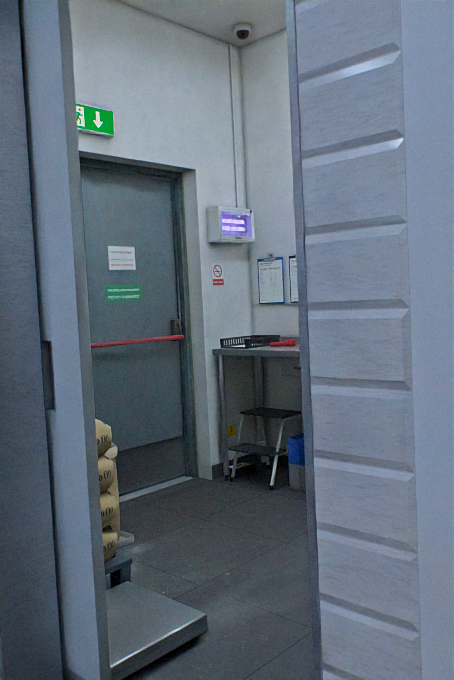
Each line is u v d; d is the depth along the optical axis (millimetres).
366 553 830
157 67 4015
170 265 4373
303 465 3999
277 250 4480
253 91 4517
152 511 3785
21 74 1579
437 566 764
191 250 4350
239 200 4583
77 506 1588
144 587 2773
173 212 4370
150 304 4245
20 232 1579
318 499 876
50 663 1646
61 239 1546
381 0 757
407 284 763
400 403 781
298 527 3405
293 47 842
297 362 3845
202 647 2269
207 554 3101
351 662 859
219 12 3994
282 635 2323
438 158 725
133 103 3877
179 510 3779
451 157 715
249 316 4669
